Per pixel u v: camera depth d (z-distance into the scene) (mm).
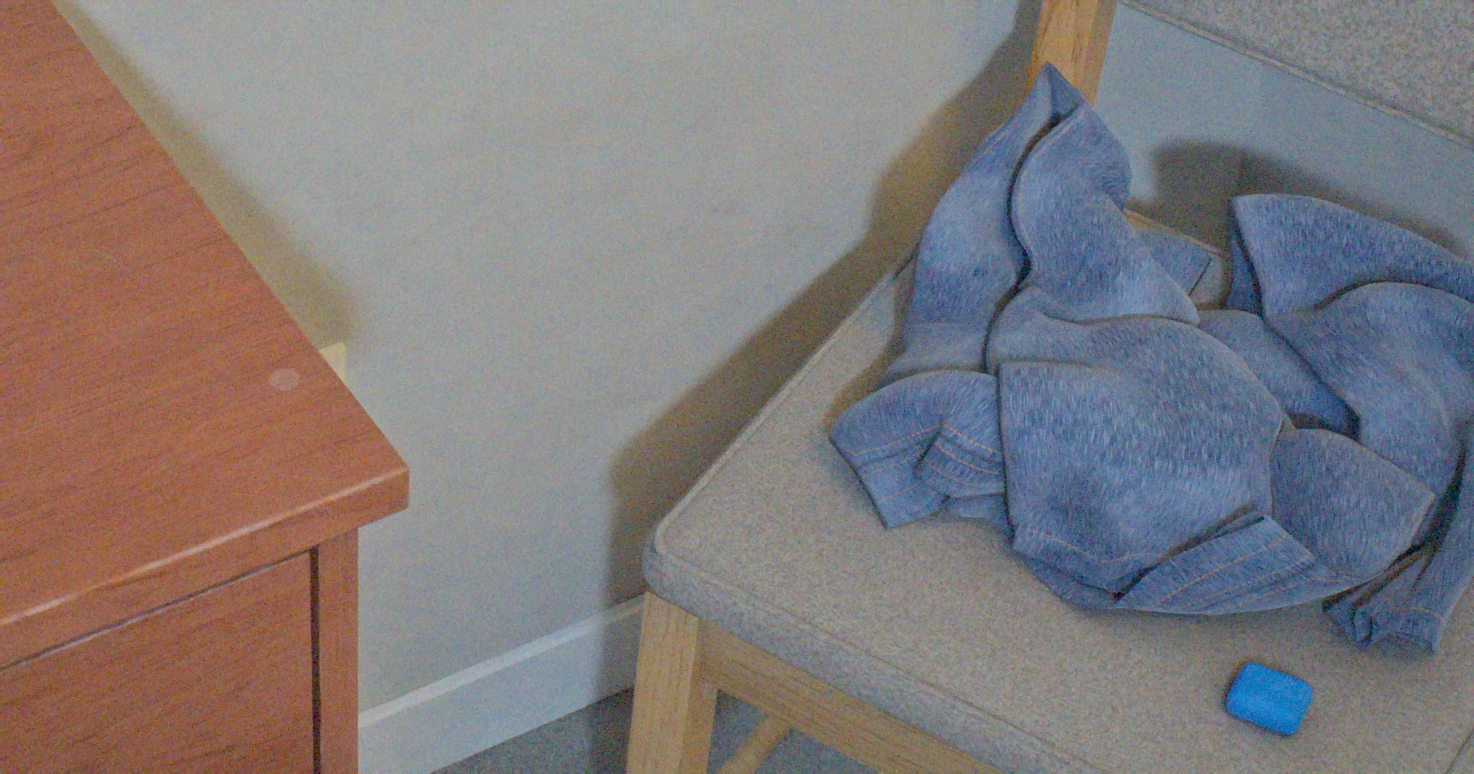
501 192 1953
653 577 1753
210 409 1299
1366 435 1755
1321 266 1832
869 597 1721
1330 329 1791
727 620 1733
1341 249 1822
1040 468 1694
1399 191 2219
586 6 1905
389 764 2187
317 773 1390
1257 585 1665
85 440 1281
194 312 1343
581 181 1986
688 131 2014
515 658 2200
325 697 1357
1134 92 2245
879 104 2100
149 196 1399
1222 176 2361
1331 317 1796
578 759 2237
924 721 1684
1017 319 1777
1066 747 1651
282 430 1292
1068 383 1699
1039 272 1808
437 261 1955
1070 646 1692
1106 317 1800
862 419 1748
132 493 1260
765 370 2190
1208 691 1671
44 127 1431
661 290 2084
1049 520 1722
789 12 2004
